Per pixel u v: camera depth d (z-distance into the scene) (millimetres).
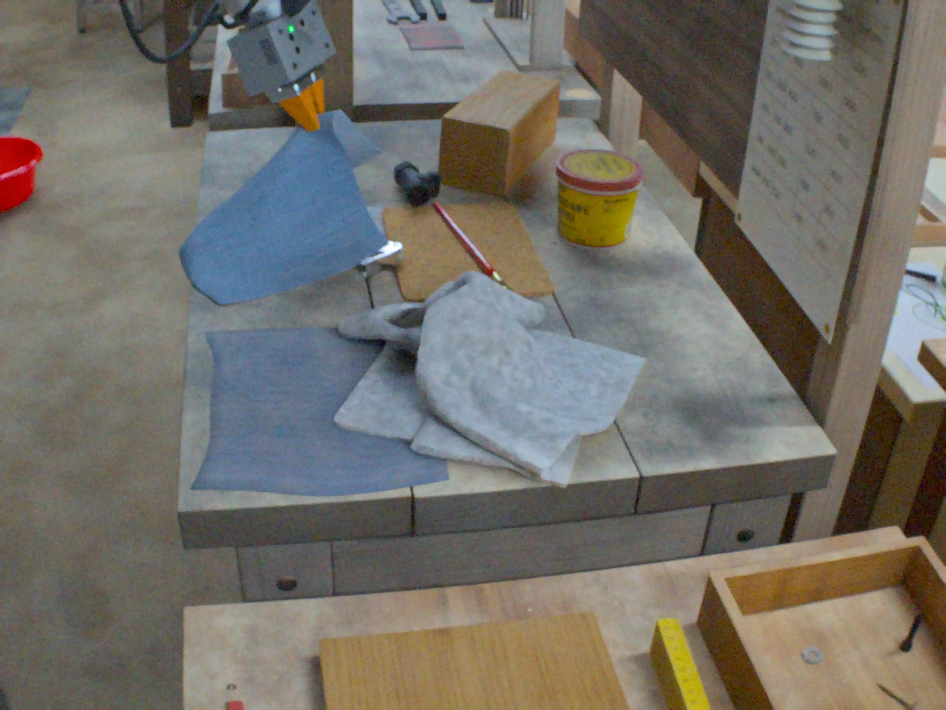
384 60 1785
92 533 1983
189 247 1107
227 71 1553
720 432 917
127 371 2458
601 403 941
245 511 815
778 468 891
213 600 1859
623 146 1506
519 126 1288
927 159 800
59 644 1734
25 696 1625
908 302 1189
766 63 918
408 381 957
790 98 880
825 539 874
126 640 1759
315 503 823
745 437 912
